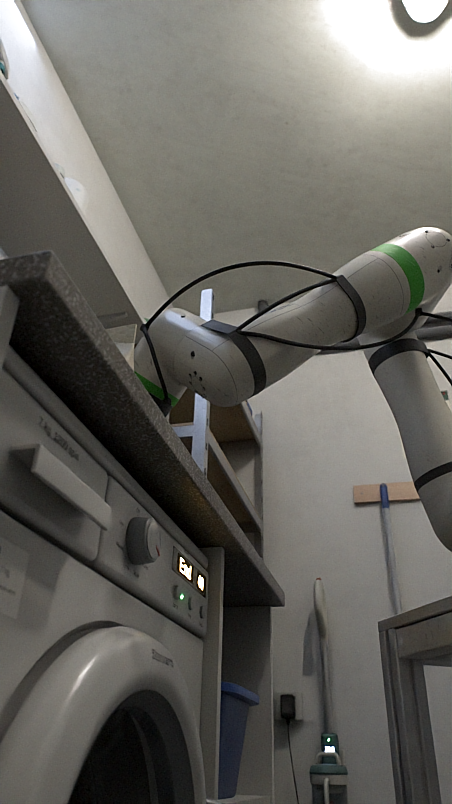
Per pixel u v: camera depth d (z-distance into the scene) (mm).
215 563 954
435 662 825
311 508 2299
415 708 780
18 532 464
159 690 597
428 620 756
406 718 762
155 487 767
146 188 2303
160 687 597
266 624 1290
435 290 1009
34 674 479
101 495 598
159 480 748
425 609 762
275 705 1979
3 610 435
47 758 401
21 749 399
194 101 1998
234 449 2490
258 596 1241
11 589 447
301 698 1947
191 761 663
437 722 1847
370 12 1752
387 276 944
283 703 1919
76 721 435
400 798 738
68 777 411
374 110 2012
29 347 514
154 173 2244
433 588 2047
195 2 1739
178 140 2124
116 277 1566
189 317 922
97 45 1849
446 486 992
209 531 905
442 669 1917
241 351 832
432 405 1069
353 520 2236
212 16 1771
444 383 2437
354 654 2001
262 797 1070
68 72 1923
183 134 2103
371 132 2081
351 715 1912
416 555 2117
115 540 618
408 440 1071
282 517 2309
